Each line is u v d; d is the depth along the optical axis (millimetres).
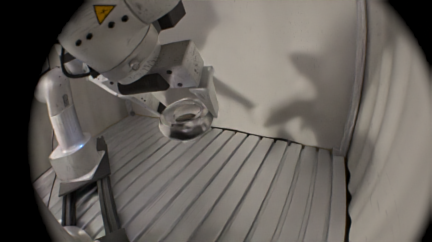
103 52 114
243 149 512
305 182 390
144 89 191
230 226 304
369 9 240
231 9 417
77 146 329
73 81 473
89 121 591
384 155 208
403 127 152
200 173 429
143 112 764
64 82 261
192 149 518
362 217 229
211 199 360
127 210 322
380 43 225
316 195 354
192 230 295
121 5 86
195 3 433
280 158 471
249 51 462
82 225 265
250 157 479
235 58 492
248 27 426
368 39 293
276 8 371
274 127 547
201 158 480
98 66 127
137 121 715
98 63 122
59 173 307
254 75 491
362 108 361
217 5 421
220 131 606
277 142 538
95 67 128
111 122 708
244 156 484
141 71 165
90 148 363
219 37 474
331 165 454
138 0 89
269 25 401
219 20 446
